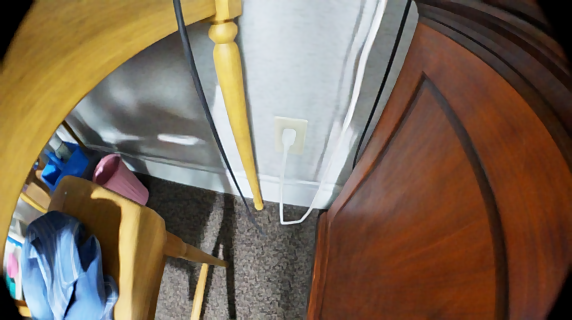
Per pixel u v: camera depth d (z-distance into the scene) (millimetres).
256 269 553
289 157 486
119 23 55
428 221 120
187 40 79
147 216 198
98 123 482
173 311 426
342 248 351
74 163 388
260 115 380
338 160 461
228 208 679
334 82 287
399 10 155
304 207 691
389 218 192
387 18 172
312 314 402
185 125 439
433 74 117
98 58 53
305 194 608
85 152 503
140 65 282
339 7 179
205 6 130
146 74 304
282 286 521
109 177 540
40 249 78
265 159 511
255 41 244
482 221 63
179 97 359
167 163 613
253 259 573
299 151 451
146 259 165
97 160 486
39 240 84
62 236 104
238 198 705
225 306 468
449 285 72
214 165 586
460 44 73
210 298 478
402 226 160
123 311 116
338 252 372
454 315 54
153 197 683
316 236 606
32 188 286
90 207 191
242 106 294
